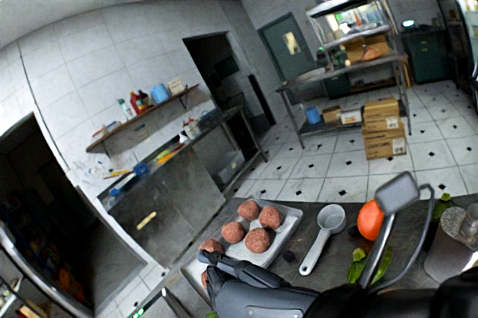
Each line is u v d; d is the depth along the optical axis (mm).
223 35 4529
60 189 3497
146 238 1352
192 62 2579
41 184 3035
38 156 3046
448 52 1577
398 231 254
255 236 380
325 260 297
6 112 822
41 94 1129
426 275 154
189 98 2496
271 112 3950
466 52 963
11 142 2184
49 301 781
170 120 2257
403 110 1588
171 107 2282
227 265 141
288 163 2397
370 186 1377
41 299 744
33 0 604
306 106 4133
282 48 4058
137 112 1737
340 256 287
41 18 886
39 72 1086
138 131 1940
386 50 1506
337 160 1934
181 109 2389
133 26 1897
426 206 249
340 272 259
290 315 85
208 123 2313
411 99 2089
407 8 1940
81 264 2268
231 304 106
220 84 5570
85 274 1944
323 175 1846
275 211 423
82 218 3835
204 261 156
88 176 1485
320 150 2285
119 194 1396
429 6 1599
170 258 1470
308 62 3923
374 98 2770
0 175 1617
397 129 1330
